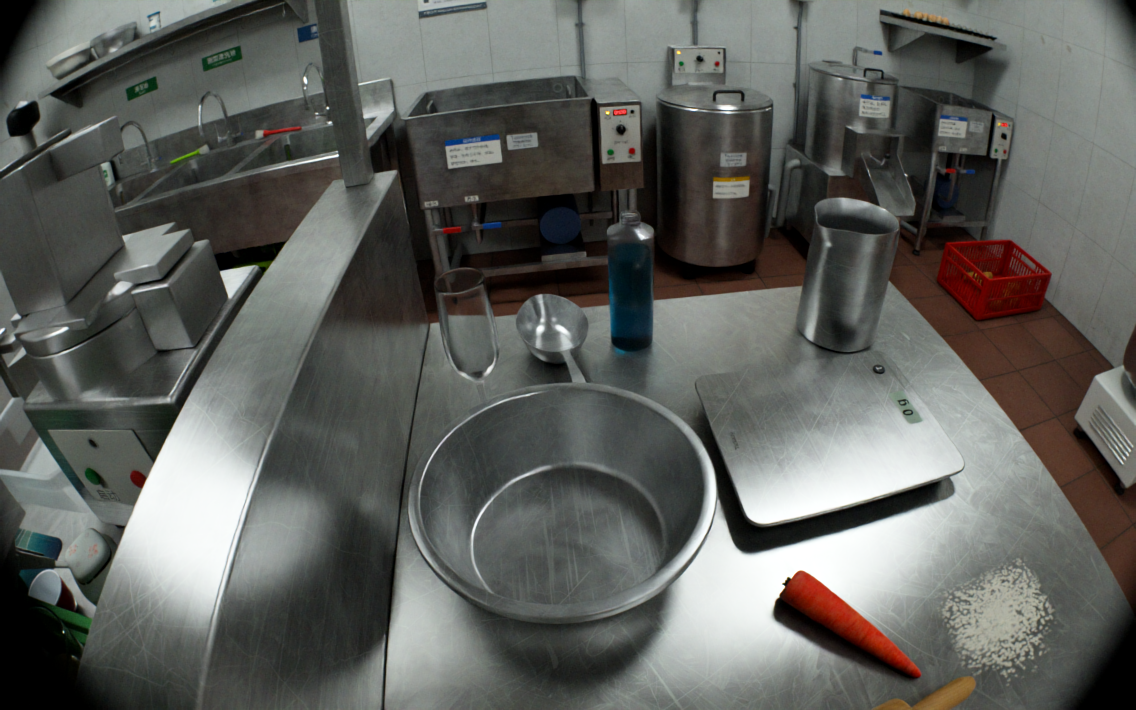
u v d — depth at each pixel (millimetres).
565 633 466
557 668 435
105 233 479
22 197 334
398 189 757
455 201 2126
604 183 2152
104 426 423
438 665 436
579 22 2276
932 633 405
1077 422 1464
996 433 606
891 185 2233
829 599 434
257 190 1859
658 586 407
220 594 227
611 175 2137
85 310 392
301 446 372
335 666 334
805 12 2319
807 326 802
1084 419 1423
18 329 375
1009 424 615
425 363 817
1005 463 561
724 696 398
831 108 2222
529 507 590
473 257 2842
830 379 690
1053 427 1550
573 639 460
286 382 374
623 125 2019
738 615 466
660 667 430
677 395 733
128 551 238
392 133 2423
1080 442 1457
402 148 2528
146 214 1816
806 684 394
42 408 403
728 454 602
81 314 386
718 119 2079
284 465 339
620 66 2428
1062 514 473
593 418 616
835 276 727
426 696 408
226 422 338
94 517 537
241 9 2003
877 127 2181
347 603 392
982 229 2642
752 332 836
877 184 2231
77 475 460
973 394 674
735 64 2458
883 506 548
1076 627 345
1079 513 1217
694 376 762
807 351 789
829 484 550
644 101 2532
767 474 572
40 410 403
